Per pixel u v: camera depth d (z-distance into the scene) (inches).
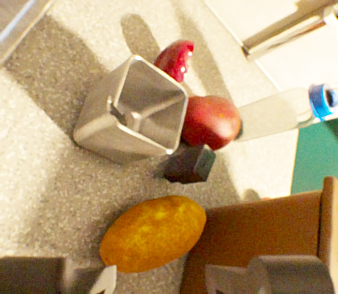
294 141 23.30
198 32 17.68
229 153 17.65
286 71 21.37
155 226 10.20
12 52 10.45
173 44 13.26
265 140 20.53
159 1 15.93
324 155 41.99
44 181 10.48
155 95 11.93
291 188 53.67
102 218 11.67
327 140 38.96
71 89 11.74
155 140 11.65
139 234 9.94
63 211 10.73
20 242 9.66
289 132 23.01
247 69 20.57
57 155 10.93
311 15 17.30
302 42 18.98
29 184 10.14
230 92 18.78
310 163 44.83
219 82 18.20
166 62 13.25
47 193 10.47
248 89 20.22
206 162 11.89
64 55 11.79
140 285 12.26
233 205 13.65
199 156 11.62
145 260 9.86
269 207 11.62
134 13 14.61
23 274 3.28
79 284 4.07
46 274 3.28
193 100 13.54
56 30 11.75
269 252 10.62
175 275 13.52
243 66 20.30
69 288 3.74
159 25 15.61
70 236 10.74
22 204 9.89
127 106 13.10
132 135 9.39
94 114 10.02
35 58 11.01
